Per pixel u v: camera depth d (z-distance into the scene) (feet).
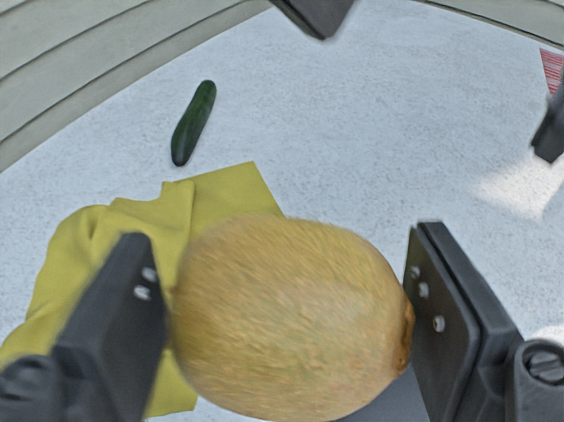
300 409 0.252
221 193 1.710
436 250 0.265
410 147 1.903
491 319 0.195
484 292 0.215
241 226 0.287
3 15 1.852
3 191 1.768
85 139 2.015
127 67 2.822
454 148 1.899
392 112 2.105
